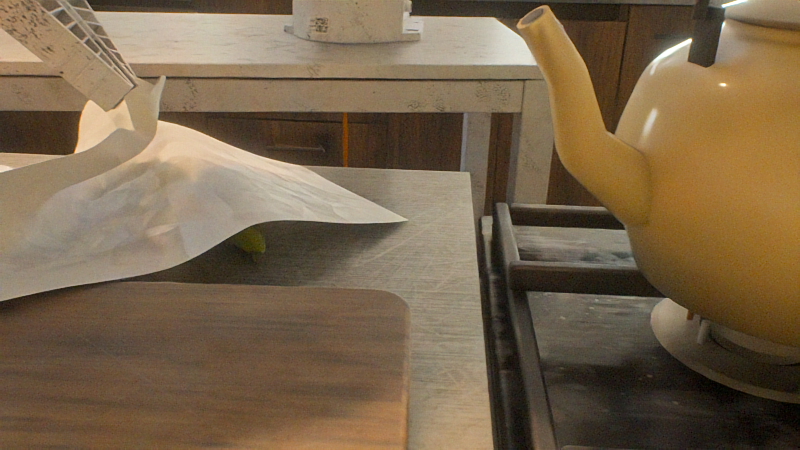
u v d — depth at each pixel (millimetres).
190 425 233
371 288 354
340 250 393
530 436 280
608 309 417
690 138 296
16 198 354
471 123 1133
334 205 426
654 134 315
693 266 311
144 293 313
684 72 311
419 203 461
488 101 763
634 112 337
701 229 296
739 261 289
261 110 750
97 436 228
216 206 376
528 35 287
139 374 258
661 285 343
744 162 278
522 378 313
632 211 321
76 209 424
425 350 304
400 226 426
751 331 311
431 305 339
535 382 309
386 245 401
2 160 522
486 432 256
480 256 510
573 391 344
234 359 268
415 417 263
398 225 427
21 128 1948
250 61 734
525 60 771
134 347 274
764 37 298
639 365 365
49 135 1951
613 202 321
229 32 909
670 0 1682
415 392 277
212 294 313
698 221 295
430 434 255
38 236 391
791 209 269
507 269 408
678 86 308
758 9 304
